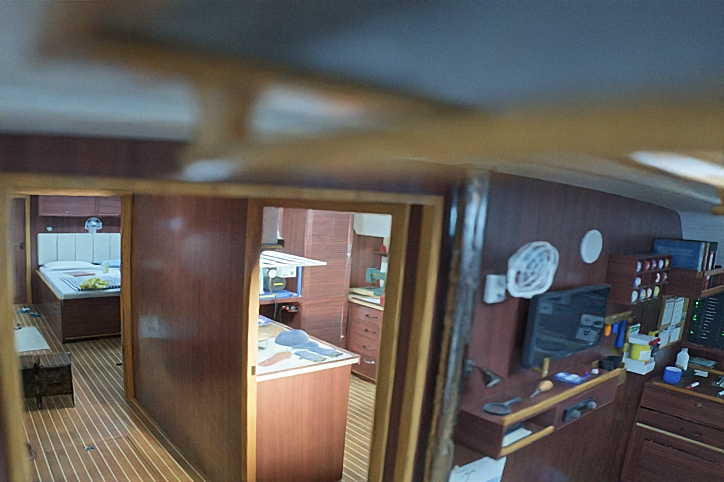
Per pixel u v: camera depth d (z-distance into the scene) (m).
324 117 0.564
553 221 1.645
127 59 0.208
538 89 0.294
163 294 2.851
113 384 3.711
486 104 0.343
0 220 0.692
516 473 1.799
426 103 0.342
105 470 2.486
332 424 2.482
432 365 1.371
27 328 4.993
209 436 2.447
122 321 3.404
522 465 1.816
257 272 2.023
